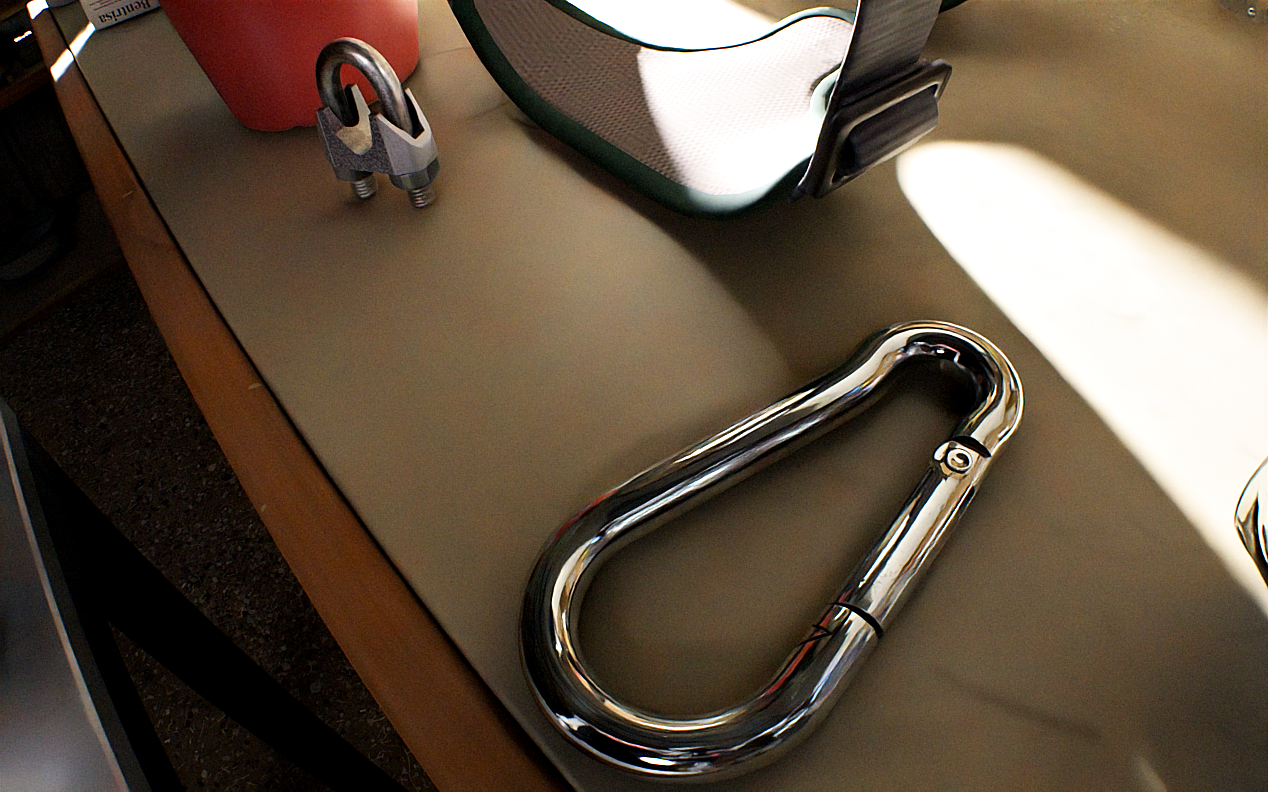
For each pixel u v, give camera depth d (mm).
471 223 229
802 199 222
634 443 171
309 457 178
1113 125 237
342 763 493
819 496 157
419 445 176
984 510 150
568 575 139
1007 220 208
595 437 173
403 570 155
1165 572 135
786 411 157
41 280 1688
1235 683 118
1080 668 126
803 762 123
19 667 178
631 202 228
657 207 225
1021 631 133
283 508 167
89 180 1989
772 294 197
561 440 173
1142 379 167
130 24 416
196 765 942
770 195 175
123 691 204
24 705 171
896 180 224
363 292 214
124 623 319
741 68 256
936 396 171
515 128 263
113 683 201
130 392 1446
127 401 1430
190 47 257
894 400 171
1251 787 105
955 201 216
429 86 292
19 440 253
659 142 231
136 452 1337
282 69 256
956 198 216
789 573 147
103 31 419
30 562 202
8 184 1833
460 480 168
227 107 307
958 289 192
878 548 136
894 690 129
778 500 158
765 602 143
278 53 250
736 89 247
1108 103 247
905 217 213
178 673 355
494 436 176
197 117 305
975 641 133
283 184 257
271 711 418
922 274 197
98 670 192
